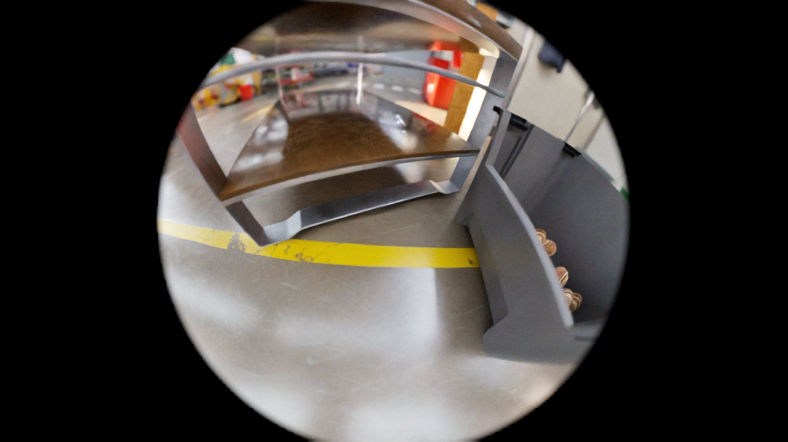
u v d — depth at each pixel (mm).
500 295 218
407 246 346
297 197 400
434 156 329
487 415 133
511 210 199
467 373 189
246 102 1607
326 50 496
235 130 750
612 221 160
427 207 436
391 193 410
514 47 168
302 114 432
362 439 108
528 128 237
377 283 284
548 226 337
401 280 294
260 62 91
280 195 397
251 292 226
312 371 170
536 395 140
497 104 290
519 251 190
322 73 4744
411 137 355
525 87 766
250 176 200
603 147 769
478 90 1168
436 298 277
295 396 136
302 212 332
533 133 235
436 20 137
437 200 462
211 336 147
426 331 236
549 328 114
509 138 269
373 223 375
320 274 278
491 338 208
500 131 228
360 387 167
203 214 307
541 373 169
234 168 211
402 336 228
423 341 225
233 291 216
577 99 687
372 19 165
